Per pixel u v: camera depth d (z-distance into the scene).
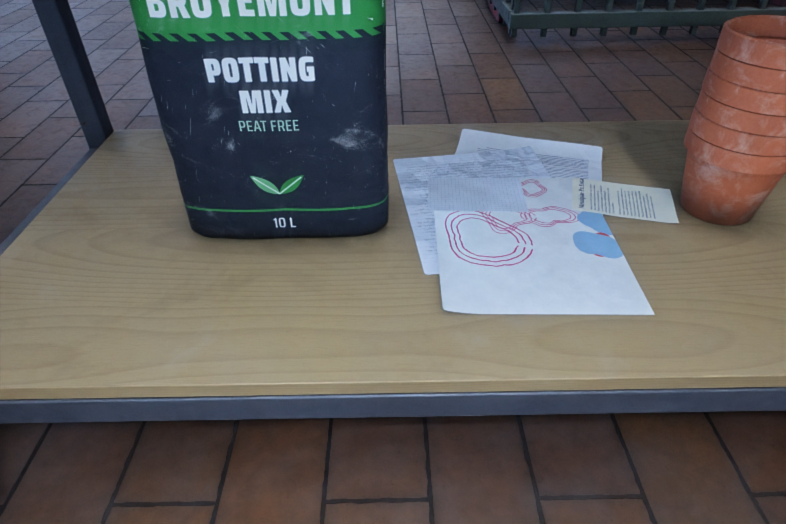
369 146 0.591
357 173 0.607
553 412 0.518
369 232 0.661
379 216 0.652
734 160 0.608
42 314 0.566
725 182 0.634
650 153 0.829
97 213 0.718
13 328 0.550
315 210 0.633
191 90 0.545
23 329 0.549
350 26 0.511
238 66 0.530
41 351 0.525
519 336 0.532
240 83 0.540
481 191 0.744
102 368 0.507
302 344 0.527
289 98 0.549
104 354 0.521
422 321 0.550
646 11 1.874
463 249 0.642
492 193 0.739
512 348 0.519
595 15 1.874
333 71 0.534
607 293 0.578
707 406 0.515
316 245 0.655
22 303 0.580
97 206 0.731
